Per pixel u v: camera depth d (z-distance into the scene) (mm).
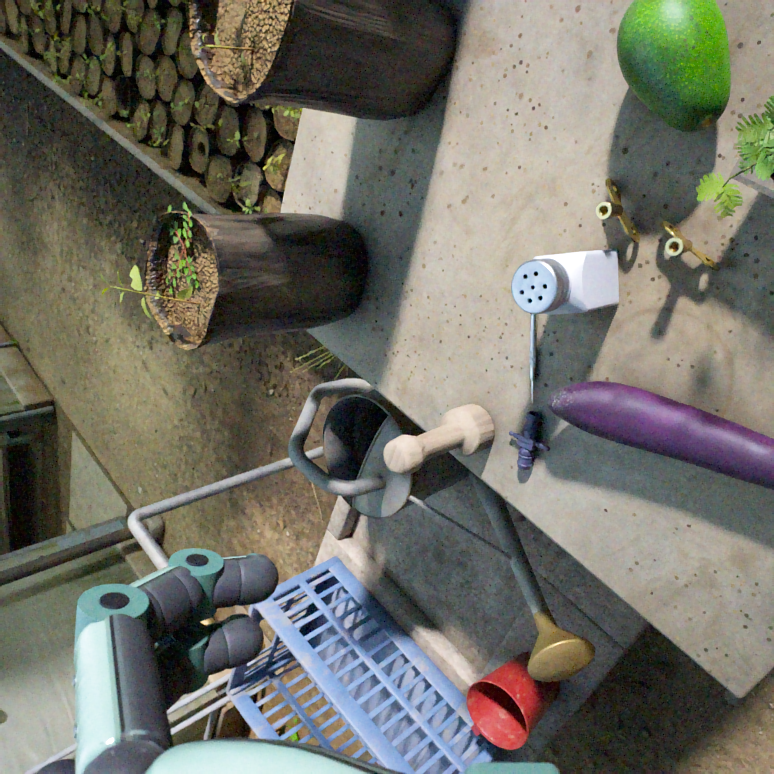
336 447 1023
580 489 591
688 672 1375
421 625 1270
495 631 1176
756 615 503
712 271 475
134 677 108
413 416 717
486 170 589
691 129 430
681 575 541
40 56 2612
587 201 530
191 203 2323
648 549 557
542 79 534
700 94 409
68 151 2938
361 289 722
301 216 683
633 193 503
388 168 667
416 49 542
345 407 996
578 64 510
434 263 652
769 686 1260
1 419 3508
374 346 737
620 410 503
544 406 599
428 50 553
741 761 1333
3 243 3815
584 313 552
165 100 1952
